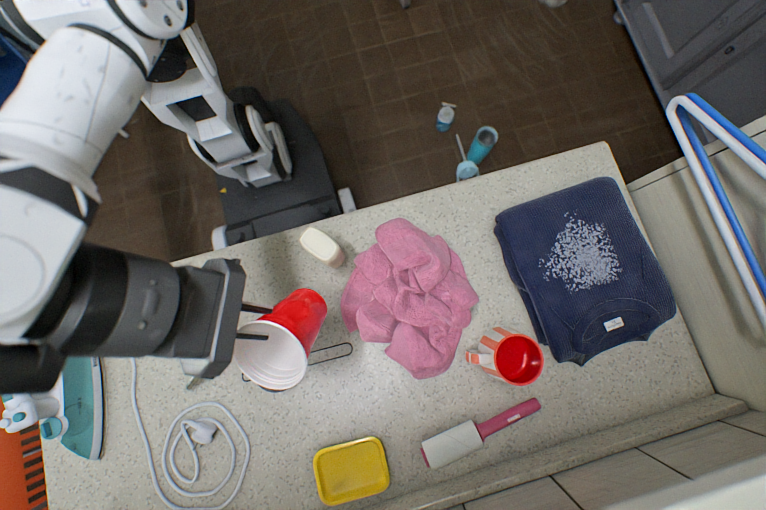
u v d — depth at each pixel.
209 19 1.864
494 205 0.770
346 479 0.671
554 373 0.708
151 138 1.745
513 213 0.717
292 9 1.874
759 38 1.270
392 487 0.672
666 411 0.685
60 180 0.243
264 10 1.873
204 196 1.691
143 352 0.308
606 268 0.693
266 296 0.736
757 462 0.216
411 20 1.861
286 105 1.588
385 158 1.723
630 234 0.707
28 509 0.986
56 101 0.272
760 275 0.534
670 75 1.608
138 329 0.290
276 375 0.461
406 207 0.770
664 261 0.740
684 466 0.549
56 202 0.236
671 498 0.208
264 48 1.832
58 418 0.620
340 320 0.727
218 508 0.661
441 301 0.726
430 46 1.833
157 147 1.737
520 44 1.833
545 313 0.685
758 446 0.544
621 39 1.838
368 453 0.679
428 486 0.669
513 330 0.678
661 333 0.721
